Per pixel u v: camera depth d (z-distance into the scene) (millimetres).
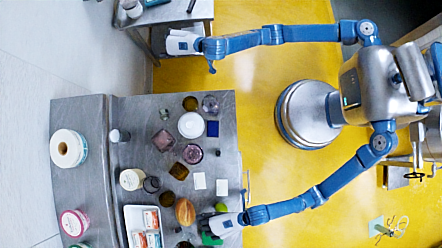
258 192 2063
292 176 2079
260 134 2106
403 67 653
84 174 702
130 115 1241
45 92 694
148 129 1236
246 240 2024
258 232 2032
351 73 994
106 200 697
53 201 690
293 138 1911
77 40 899
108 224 689
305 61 2170
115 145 1187
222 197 1214
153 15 1250
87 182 700
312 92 1857
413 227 2042
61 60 788
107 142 1231
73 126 714
